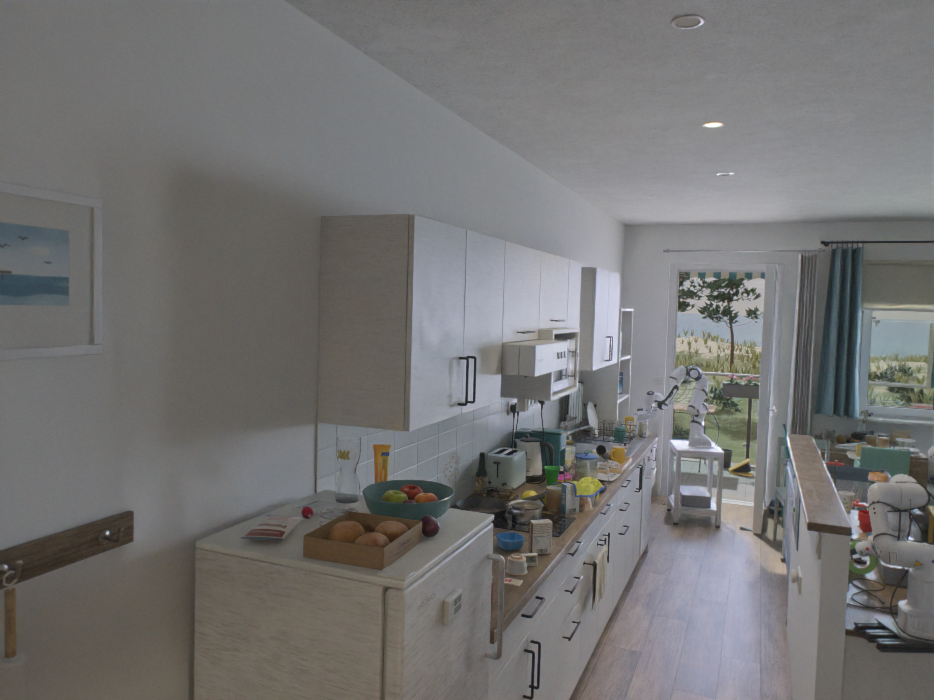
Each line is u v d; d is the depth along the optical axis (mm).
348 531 1651
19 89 1297
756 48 2240
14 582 1283
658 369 6944
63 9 1370
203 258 1743
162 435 1648
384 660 1511
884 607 2492
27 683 1365
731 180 4466
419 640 1558
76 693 1466
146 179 1572
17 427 1323
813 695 2380
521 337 3051
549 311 3438
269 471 2019
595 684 3436
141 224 1565
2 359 1268
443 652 1686
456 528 1842
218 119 1769
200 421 1759
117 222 1506
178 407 1690
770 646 3882
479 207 3411
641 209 5847
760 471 5812
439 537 1767
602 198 5331
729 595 4570
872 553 2500
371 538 1584
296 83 2052
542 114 3072
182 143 1663
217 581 1666
